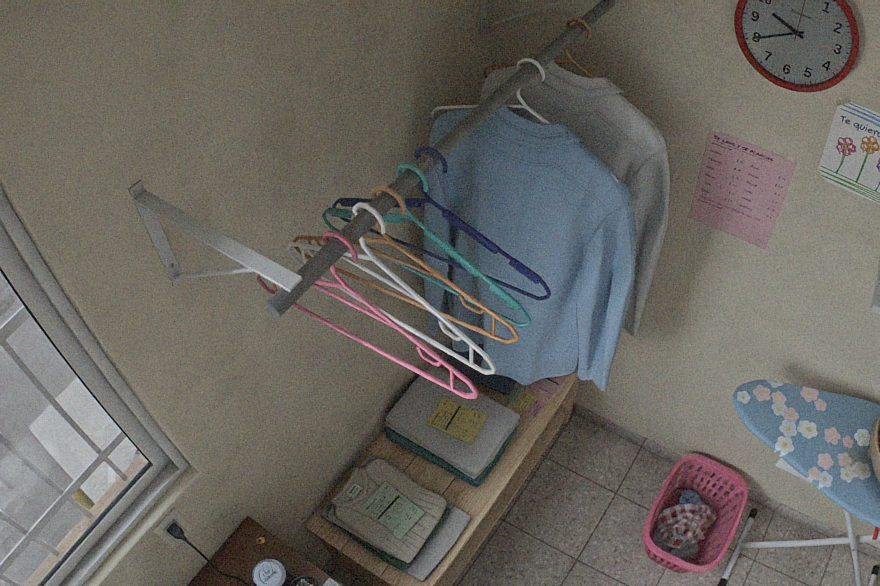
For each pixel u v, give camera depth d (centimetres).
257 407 135.7
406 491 177.0
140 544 116.3
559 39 113.1
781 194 136.3
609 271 135.0
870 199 121.5
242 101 96.3
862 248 130.6
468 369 209.6
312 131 114.3
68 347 91.5
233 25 87.4
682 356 193.5
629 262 125.5
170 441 119.7
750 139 132.4
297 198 119.0
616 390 225.4
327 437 170.2
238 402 128.9
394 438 194.0
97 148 76.6
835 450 142.0
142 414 108.9
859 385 155.9
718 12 116.8
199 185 96.3
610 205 117.6
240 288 115.5
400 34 123.2
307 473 168.7
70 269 80.4
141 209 87.3
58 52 64.9
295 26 98.4
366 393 179.6
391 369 187.1
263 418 139.5
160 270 96.3
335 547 174.3
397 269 164.9
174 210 83.1
